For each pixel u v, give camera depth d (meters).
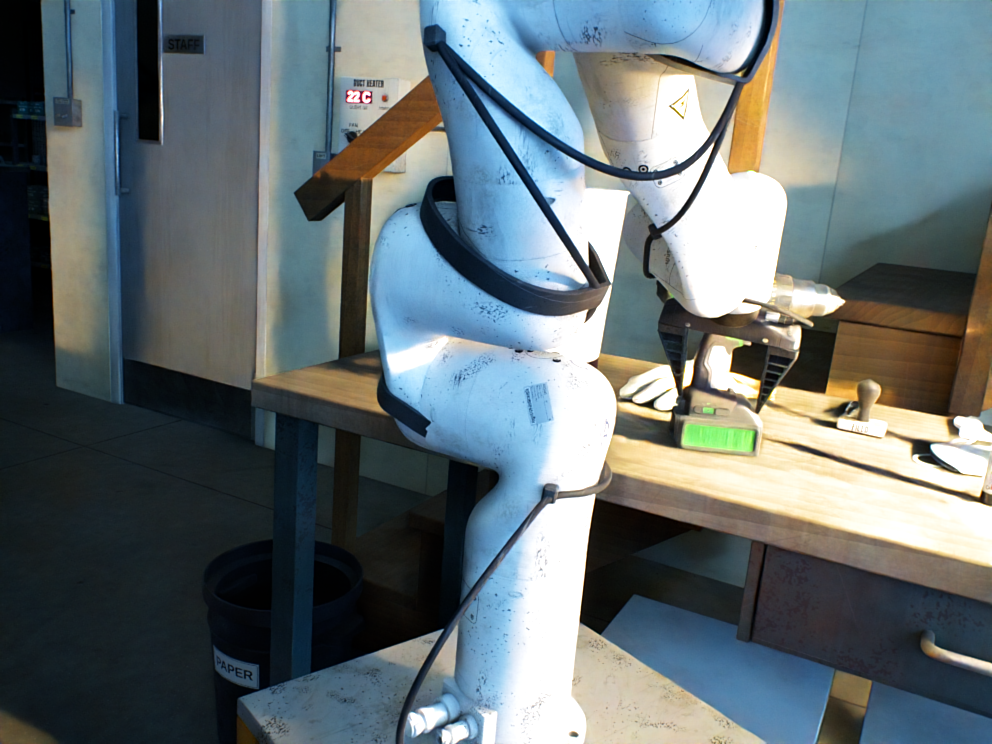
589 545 1.750
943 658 0.822
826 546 0.870
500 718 0.653
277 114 3.150
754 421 1.049
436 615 1.972
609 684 0.775
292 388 1.189
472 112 0.501
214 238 3.427
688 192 0.703
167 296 3.612
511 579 0.626
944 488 1.001
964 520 0.906
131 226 3.645
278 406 1.198
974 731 1.178
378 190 2.994
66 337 3.956
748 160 1.424
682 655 1.305
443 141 2.838
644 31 0.485
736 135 1.427
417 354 0.638
